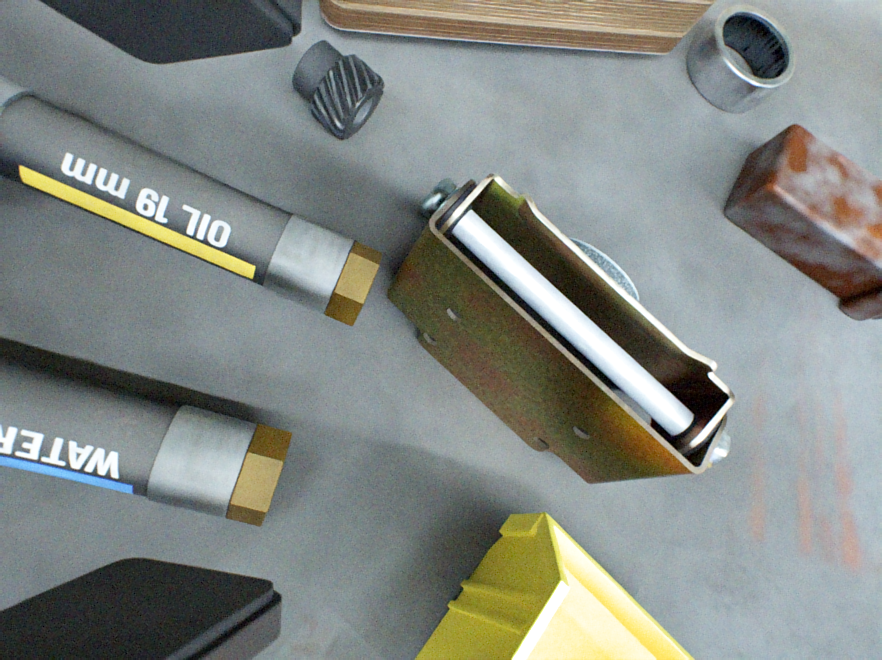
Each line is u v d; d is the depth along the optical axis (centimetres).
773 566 26.3
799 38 37.8
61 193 20.5
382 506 22.2
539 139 29.7
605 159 30.5
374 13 26.2
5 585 18.5
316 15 27.9
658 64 33.7
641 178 30.9
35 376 18.1
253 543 20.6
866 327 32.3
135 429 18.0
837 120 36.6
